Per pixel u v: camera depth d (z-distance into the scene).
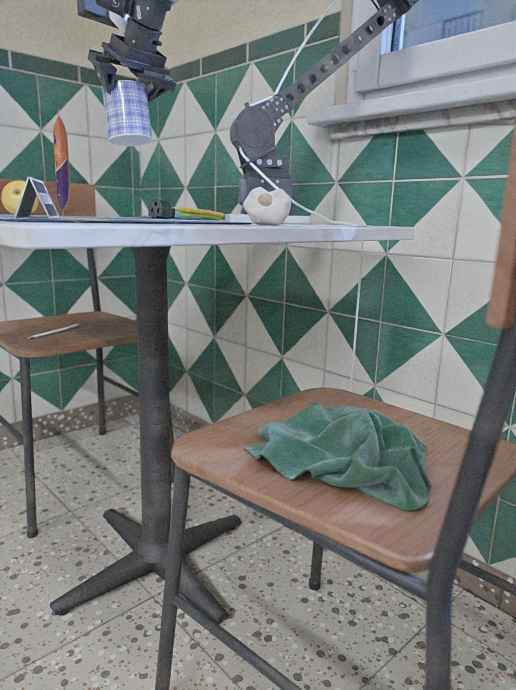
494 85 0.849
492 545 1.034
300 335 1.338
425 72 1.005
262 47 1.290
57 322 1.436
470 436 0.419
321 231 0.765
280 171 0.969
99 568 1.127
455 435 0.755
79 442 1.731
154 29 0.923
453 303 1.017
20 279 1.598
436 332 1.054
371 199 1.121
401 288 1.098
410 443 0.649
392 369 1.145
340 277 1.214
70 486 1.456
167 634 0.752
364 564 0.509
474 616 1.023
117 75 1.674
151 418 1.027
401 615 1.019
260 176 0.963
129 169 1.764
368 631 0.977
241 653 0.650
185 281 1.688
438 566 0.452
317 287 1.271
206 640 0.947
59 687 0.850
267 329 1.429
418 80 1.027
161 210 0.969
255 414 0.814
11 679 0.863
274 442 0.653
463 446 0.720
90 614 1.001
